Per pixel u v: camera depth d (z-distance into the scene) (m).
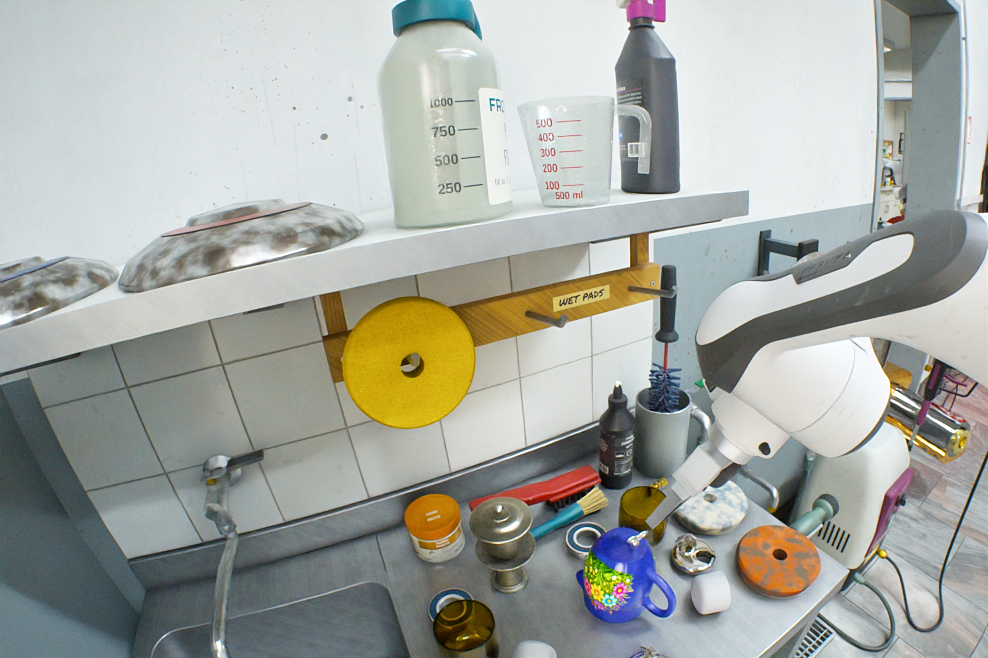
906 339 0.186
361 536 0.729
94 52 0.386
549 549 0.682
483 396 0.765
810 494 1.285
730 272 0.966
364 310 0.638
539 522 0.742
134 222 0.471
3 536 0.345
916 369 2.013
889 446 1.116
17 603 0.323
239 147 0.509
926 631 0.982
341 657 0.648
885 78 4.087
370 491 0.722
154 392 0.529
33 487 0.437
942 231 0.164
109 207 0.451
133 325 0.253
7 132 0.357
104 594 0.514
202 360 0.552
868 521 1.094
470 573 0.647
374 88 0.562
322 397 0.644
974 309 0.145
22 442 0.441
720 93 0.818
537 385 0.808
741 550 0.592
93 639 0.437
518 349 0.769
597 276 0.576
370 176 0.595
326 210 0.380
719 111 0.829
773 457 1.331
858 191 1.161
